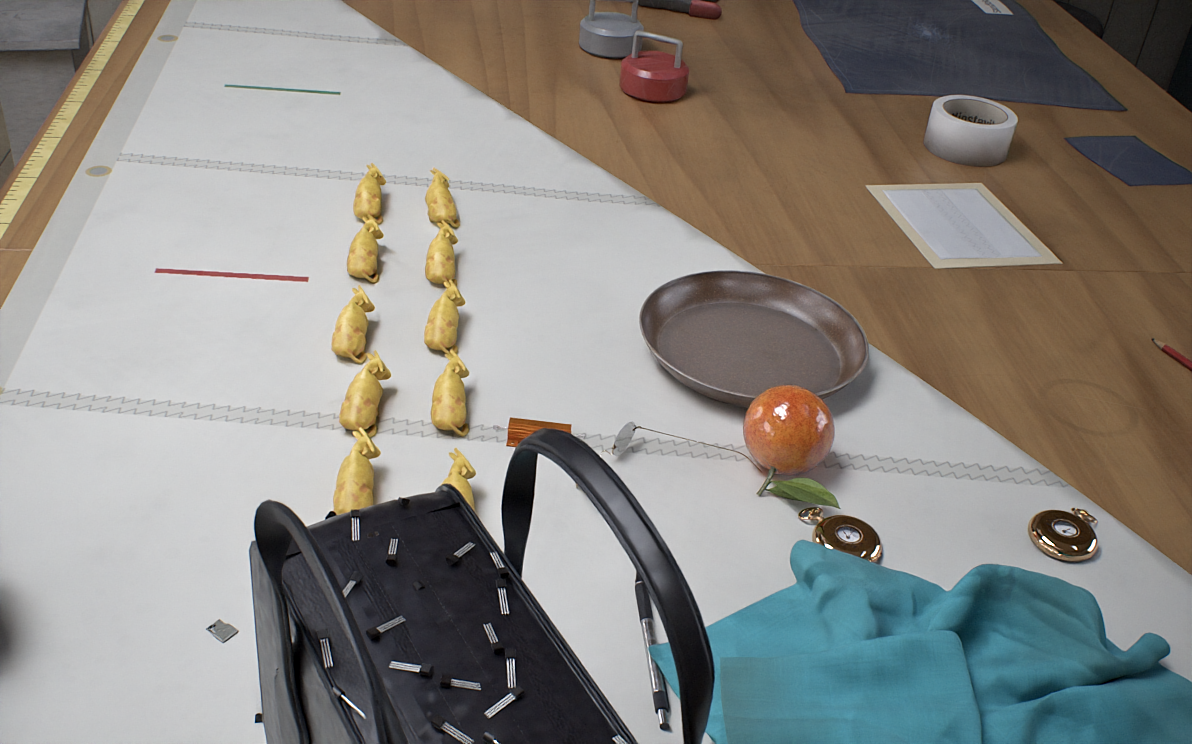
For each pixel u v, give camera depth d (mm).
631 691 770
